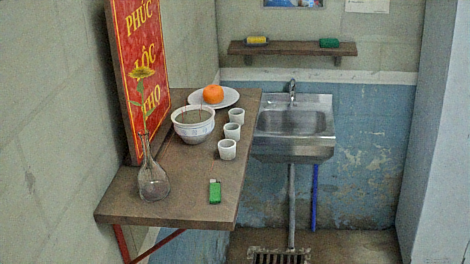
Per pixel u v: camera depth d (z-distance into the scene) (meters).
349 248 2.630
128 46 0.915
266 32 2.137
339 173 2.546
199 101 1.295
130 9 0.909
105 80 0.936
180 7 1.494
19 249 0.614
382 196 2.615
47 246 0.701
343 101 2.308
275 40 2.156
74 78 0.794
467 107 1.777
